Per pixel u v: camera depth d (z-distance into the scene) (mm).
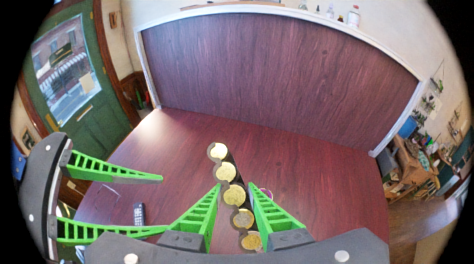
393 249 586
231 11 357
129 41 1031
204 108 785
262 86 588
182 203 449
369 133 548
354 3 402
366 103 456
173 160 578
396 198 928
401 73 274
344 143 656
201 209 86
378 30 449
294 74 503
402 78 284
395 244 620
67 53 364
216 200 110
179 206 440
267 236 59
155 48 553
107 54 865
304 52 424
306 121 647
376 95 408
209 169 558
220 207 451
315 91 523
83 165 70
